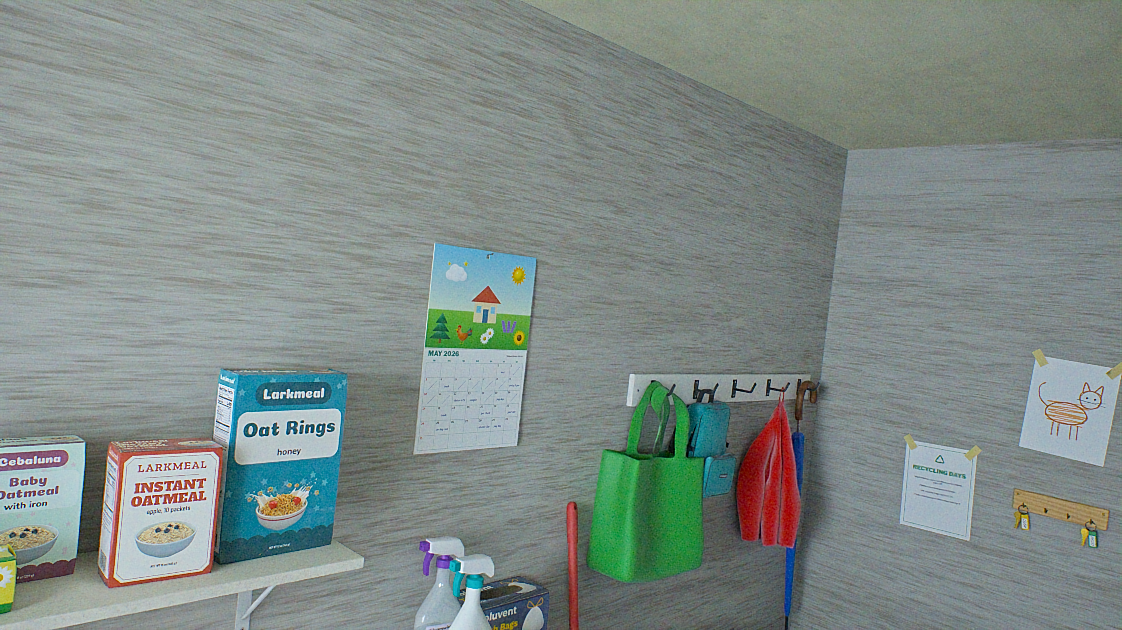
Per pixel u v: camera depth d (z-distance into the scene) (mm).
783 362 2622
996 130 2308
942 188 2561
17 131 1079
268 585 1181
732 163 2296
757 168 2393
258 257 1333
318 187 1397
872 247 2714
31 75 1084
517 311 1753
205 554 1154
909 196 2634
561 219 1829
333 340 1447
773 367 2579
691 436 2151
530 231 1764
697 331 2257
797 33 1692
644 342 2091
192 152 1242
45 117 1100
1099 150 2261
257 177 1318
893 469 2622
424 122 1539
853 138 2610
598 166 1898
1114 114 2023
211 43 1245
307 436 1281
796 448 2621
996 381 2417
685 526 2086
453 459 1674
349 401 1484
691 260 2202
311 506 1299
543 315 1819
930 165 2592
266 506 1241
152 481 1097
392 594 1598
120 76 1160
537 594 1726
